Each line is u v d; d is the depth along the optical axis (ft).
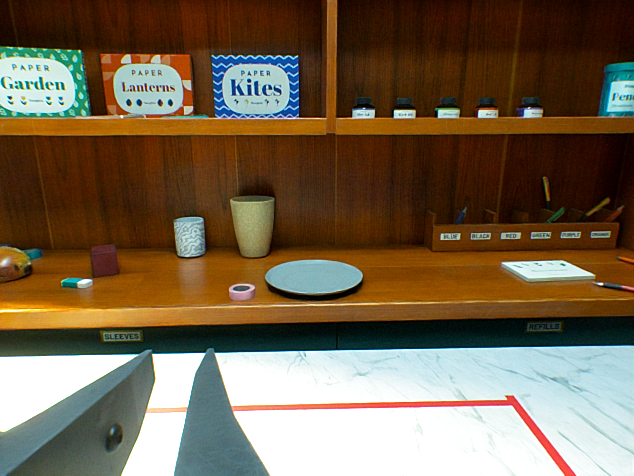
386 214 3.750
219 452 0.244
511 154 3.664
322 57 3.212
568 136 3.647
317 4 3.297
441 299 2.622
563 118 2.974
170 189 3.610
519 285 2.848
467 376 2.161
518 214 3.679
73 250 3.672
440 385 2.087
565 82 3.531
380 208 3.734
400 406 1.931
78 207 3.614
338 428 1.793
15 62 2.974
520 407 1.924
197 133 2.889
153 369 0.398
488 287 2.814
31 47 3.286
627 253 3.548
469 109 3.551
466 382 2.111
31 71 3.011
